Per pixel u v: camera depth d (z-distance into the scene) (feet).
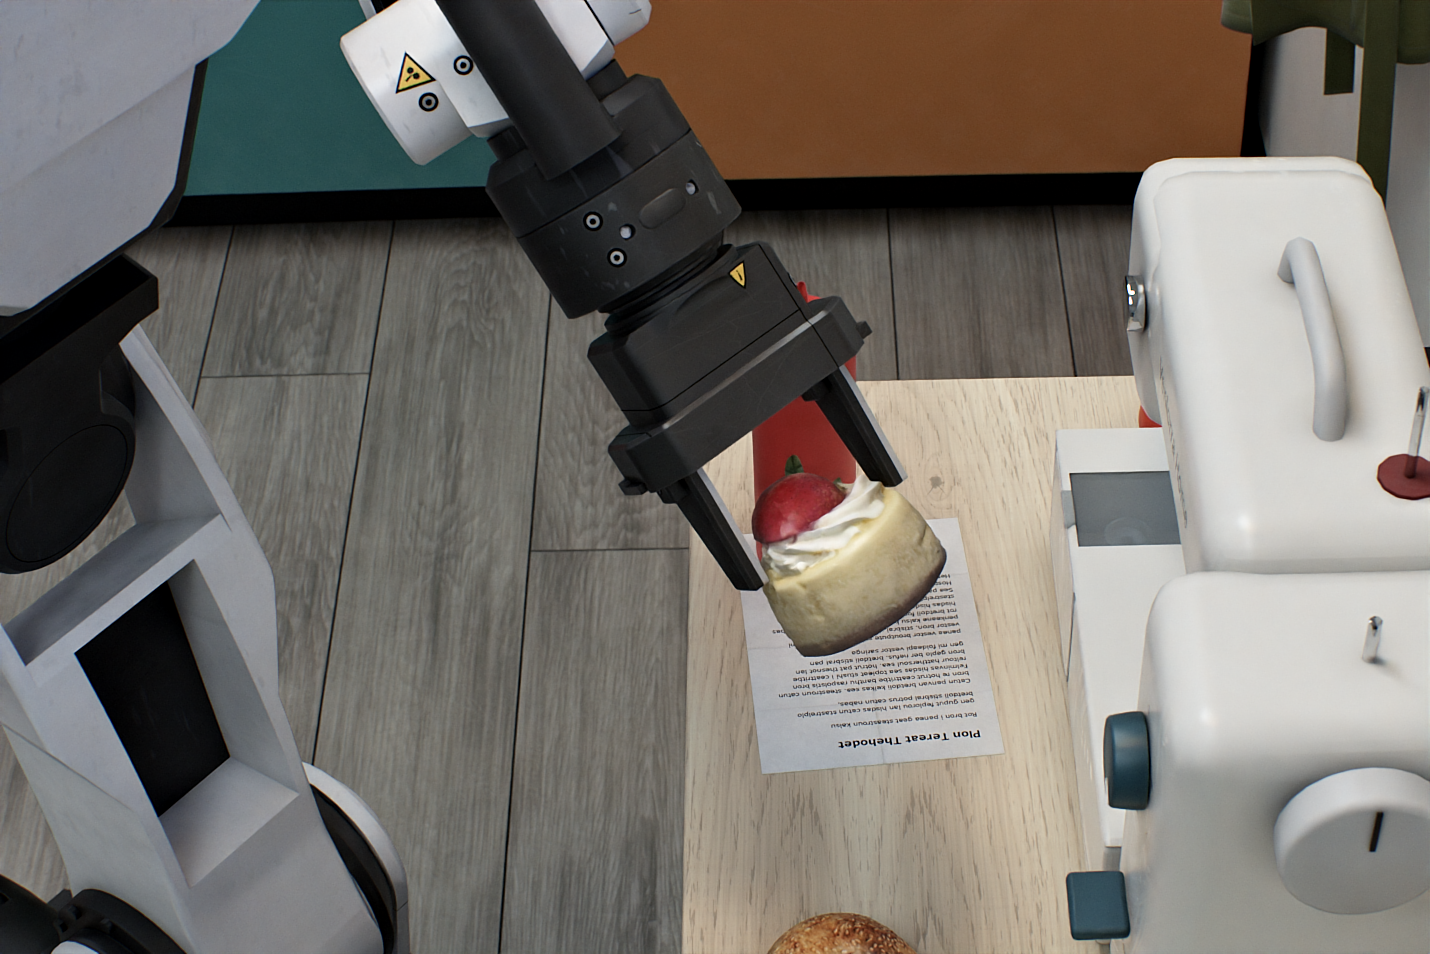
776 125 9.310
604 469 8.871
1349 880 3.559
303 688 8.198
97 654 4.549
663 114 3.770
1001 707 4.759
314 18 9.010
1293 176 4.316
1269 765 3.542
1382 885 3.568
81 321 4.123
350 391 9.190
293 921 4.814
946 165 9.422
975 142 9.356
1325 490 3.778
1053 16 9.006
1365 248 4.174
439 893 7.610
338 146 9.365
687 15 9.009
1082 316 9.367
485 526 8.692
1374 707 3.549
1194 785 3.573
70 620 4.416
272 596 4.634
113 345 4.222
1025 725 4.726
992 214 9.797
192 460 4.508
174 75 3.710
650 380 3.793
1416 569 3.738
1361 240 4.187
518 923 7.526
